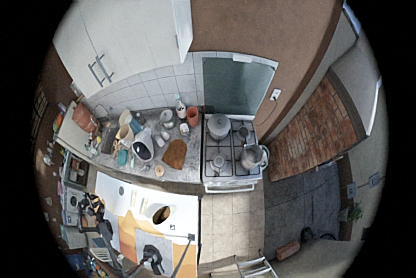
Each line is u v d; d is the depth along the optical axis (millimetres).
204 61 496
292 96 749
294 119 986
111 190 726
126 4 90
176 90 778
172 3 142
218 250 1092
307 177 1463
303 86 622
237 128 955
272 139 1527
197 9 313
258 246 1065
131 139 571
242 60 512
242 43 469
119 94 713
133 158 780
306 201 1260
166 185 1523
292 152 1026
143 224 638
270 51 473
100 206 329
